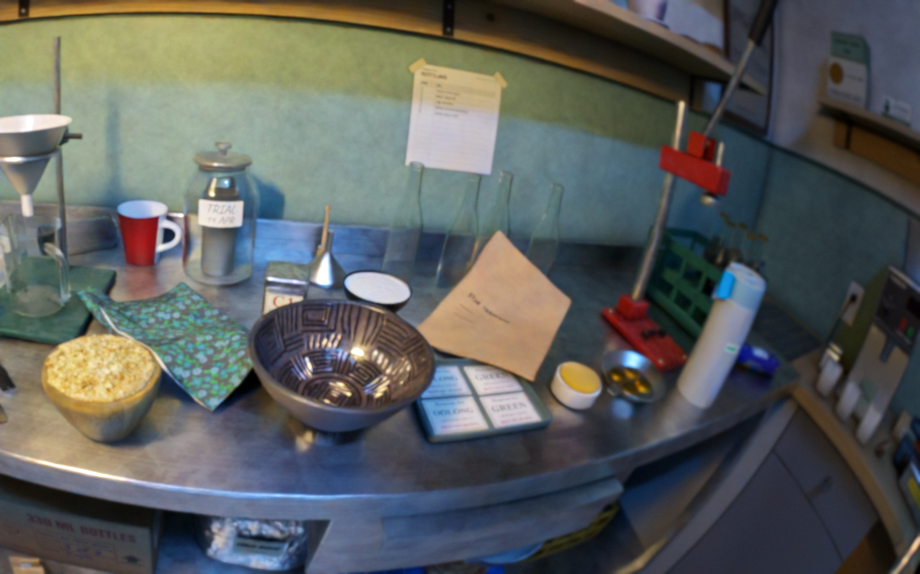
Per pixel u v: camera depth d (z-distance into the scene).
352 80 0.811
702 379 0.333
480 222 0.859
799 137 0.433
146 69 0.857
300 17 0.782
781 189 0.538
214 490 0.383
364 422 0.366
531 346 0.558
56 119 0.627
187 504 0.394
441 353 0.579
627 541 0.596
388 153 0.845
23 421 0.454
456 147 0.817
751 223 0.678
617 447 0.334
